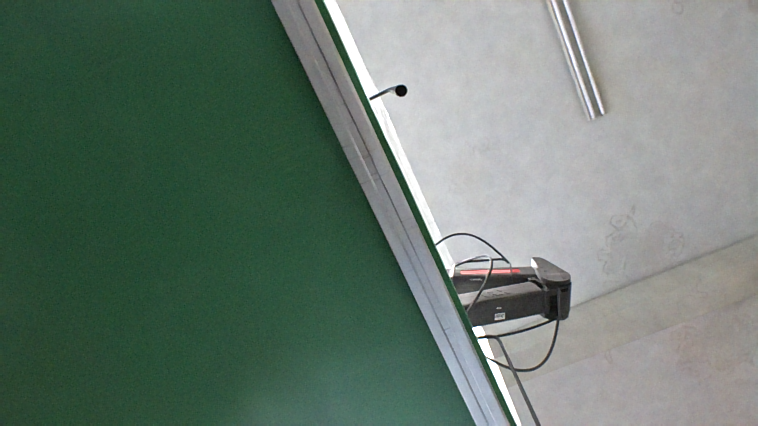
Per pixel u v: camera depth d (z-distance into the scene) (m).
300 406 0.670
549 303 0.797
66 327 0.639
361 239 0.595
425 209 1.527
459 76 3.065
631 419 3.813
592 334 3.292
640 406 3.776
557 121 3.137
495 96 3.098
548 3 2.900
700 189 3.254
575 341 3.311
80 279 0.618
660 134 3.151
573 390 3.743
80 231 0.598
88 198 0.585
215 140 0.561
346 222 0.589
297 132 0.557
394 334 0.633
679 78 3.045
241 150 0.564
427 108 3.127
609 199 3.286
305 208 0.584
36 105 0.553
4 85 0.547
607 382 3.716
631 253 3.399
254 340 0.640
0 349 0.651
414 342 0.636
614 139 3.165
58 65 0.540
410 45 3.015
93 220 0.594
